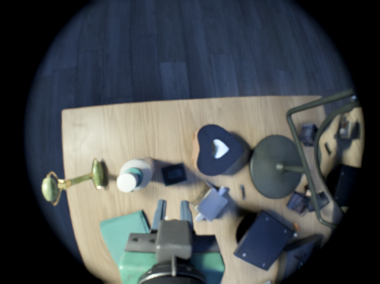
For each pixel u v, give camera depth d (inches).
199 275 3.45
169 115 11.92
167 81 42.45
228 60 46.84
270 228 10.76
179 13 45.44
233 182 12.38
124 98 39.79
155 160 11.39
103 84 39.10
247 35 49.43
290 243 12.80
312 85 53.06
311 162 14.15
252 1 52.10
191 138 12.08
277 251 10.69
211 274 3.75
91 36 39.48
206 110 12.55
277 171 12.39
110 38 40.52
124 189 5.76
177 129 11.94
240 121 13.03
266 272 12.17
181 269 3.38
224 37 47.52
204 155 9.85
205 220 11.64
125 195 10.74
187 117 12.18
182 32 44.92
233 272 11.61
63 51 37.50
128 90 40.18
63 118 10.37
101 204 10.34
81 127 10.59
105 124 10.95
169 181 11.26
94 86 38.56
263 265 10.37
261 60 49.36
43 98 35.42
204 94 44.16
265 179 12.29
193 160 10.61
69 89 37.13
